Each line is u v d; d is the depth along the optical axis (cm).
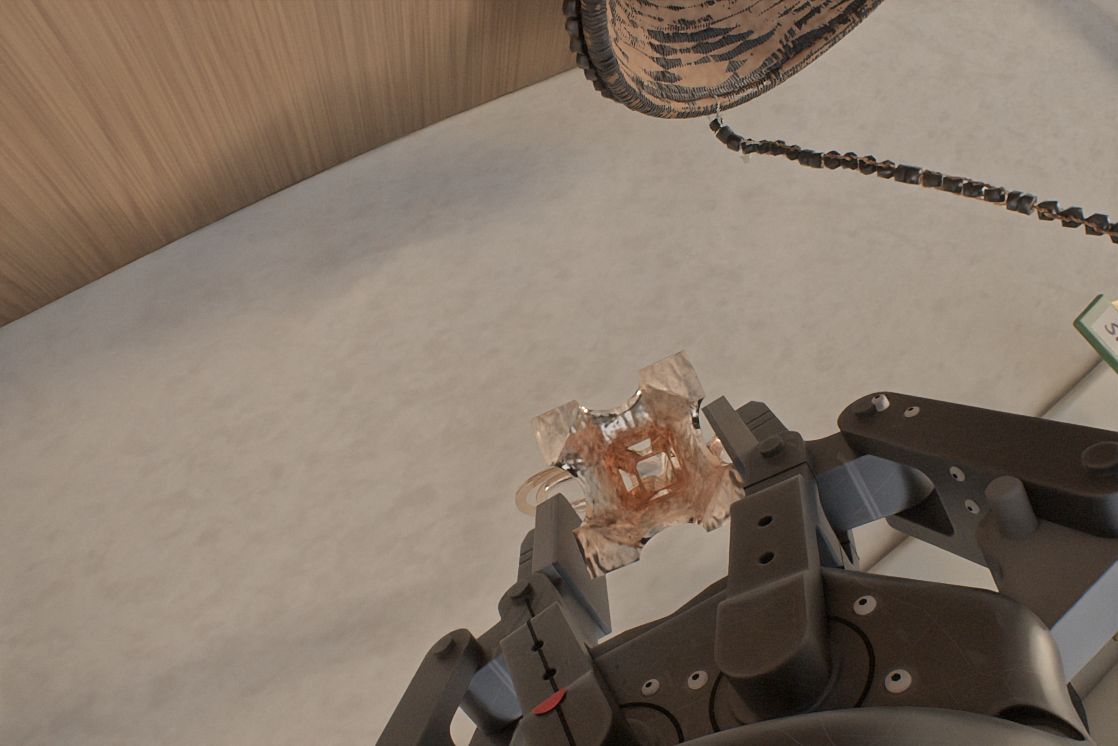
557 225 28.1
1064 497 8.0
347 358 25.0
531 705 9.7
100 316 24.3
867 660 7.8
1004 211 31.9
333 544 22.7
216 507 22.6
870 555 24.9
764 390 26.7
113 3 16.4
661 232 28.6
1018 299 30.1
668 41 25.3
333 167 27.8
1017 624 7.0
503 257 27.3
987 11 37.5
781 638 7.8
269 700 20.7
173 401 23.6
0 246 20.4
